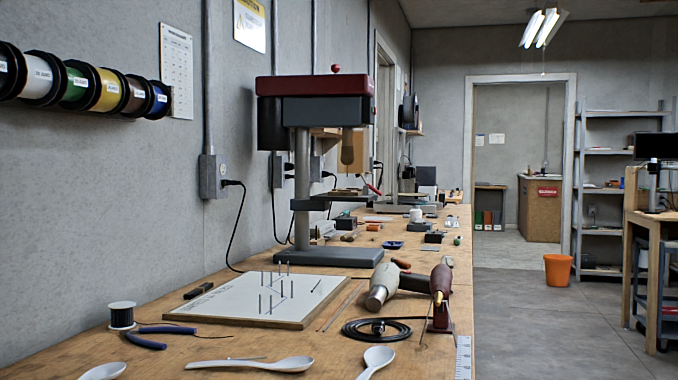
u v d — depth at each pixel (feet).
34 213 2.911
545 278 18.706
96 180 3.378
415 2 16.771
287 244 6.542
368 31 11.921
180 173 4.343
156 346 2.970
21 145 2.820
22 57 2.419
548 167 30.947
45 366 2.745
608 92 18.857
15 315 2.811
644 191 13.269
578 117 19.064
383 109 16.136
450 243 6.723
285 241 6.334
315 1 7.729
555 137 30.777
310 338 3.167
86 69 2.852
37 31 2.911
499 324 13.478
